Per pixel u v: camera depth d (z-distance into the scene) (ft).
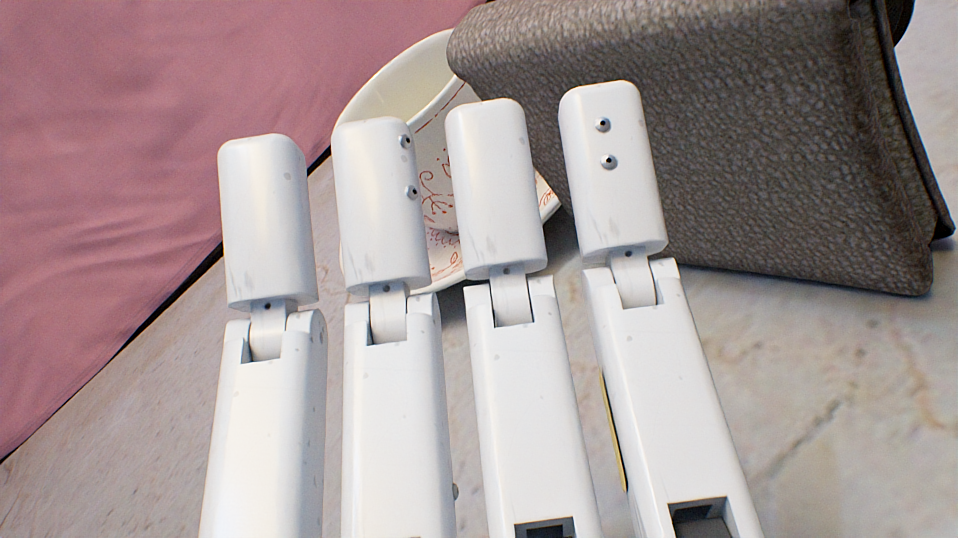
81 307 1.660
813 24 0.462
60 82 1.516
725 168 0.625
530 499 0.310
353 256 0.384
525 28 0.649
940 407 0.562
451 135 0.396
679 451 0.315
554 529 0.334
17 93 1.487
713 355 0.717
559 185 0.816
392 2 1.674
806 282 0.708
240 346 0.372
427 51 1.103
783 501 0.587
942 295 0.619
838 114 0.509
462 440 0.848
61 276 1.624
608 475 0.700
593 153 0.385
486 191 0.385
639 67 0.587
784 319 0.696
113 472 1.326
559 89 0.672
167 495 1.161
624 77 0.607
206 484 0.333
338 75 1.737
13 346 1.613
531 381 0.342
